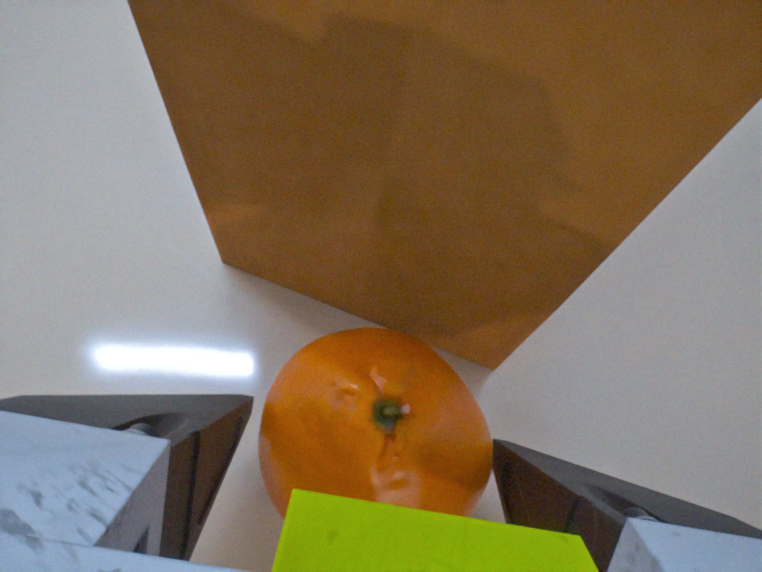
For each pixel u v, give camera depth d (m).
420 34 0.090
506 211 0.110
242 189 0.138
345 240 0.142
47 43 0.216
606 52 0.074
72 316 0.163
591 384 0.171
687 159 0.079
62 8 0.227
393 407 0.107
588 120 0.083
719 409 0.172
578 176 0.093
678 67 0.070
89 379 0.154
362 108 0.107
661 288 0.193
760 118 0.244
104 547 0.053
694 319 0.188
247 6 0.090
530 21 0.077
